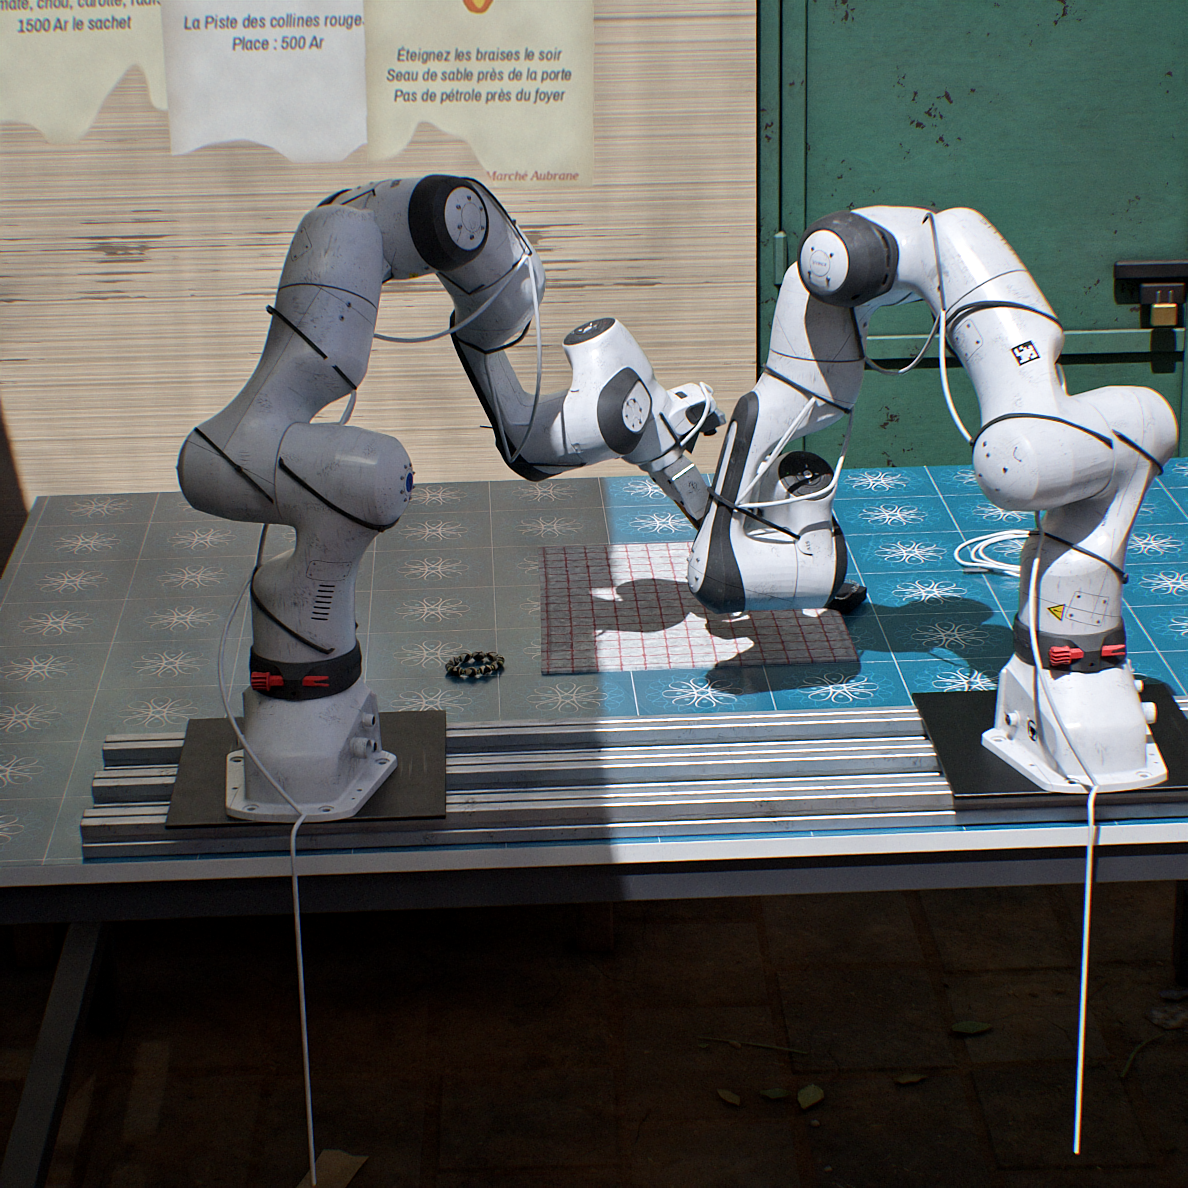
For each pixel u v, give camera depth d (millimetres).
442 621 3662
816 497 3282
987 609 3659
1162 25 4536
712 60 4482
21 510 4715
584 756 3131
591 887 3038
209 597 3769
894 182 4615
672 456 3487
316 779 2977
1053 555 3025
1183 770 3042
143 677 3498
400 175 4535
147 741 3199
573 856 3013
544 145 4520
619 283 4602
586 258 4587
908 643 3550
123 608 3736
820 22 4524
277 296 3027
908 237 3088
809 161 4600
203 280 4587
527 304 3238
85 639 3629
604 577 3798
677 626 3615
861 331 3220
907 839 3022
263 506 2964
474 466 4704
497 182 4539
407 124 4504
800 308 3204
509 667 3503
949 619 3627
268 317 4610
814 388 3218
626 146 4526
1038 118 4584
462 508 4104
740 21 4461
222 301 4600
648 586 3760
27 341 4616
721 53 4478
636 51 4474
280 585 2985
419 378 4650
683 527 4000
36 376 4636
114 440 4676
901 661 3492
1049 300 4688
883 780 3050
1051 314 3037
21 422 4663
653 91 4497
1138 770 3019
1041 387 2971
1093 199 4631
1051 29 4535
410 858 3006
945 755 3095
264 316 4609
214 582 3825
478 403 4667
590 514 4065
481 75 4479
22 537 4025
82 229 4554
